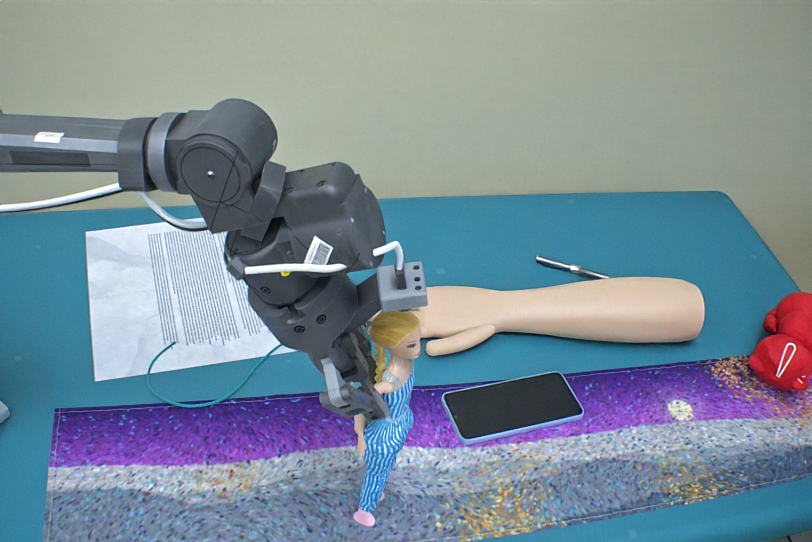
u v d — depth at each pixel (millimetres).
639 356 1095
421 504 883
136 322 1050
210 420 941
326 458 918
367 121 1285
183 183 548
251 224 559
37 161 574
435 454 937
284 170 566
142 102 1187
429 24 1197
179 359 1009
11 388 940
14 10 1052
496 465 933
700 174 1488
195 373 995
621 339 1088
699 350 1115
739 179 1515
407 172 1363
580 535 868
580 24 1242
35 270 1104
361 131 1295
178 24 1121
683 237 1320
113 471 869
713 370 1085
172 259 1152
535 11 1214
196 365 1005
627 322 1067
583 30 1250
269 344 1046
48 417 915
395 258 1204
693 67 1330
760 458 970
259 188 541
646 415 1012
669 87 1348
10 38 1076
